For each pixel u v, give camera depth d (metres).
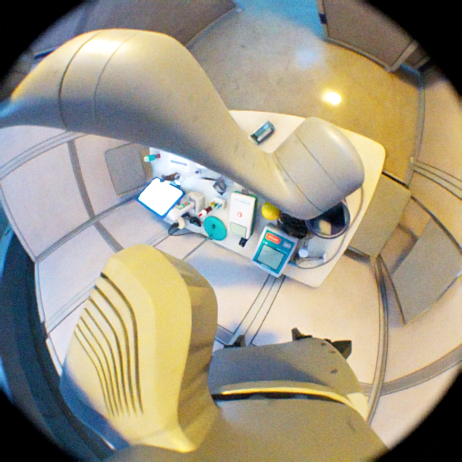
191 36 0.599
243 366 0.069
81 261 0.690
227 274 0.723
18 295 1.304
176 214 0.595
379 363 0.285
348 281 0.673
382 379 0.210
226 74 0.848
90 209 0.963
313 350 0.071
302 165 0.119
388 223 0.478
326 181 0.113
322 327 0.498
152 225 1.000
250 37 0.537
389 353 0.278
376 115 0.480
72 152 0.653
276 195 0.135
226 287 0.666
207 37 0.635
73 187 0.772
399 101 0.291
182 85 0.059
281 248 0.533
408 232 0.477
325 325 0.503
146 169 1.307
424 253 0.262
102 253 0.763
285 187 0.136
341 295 0.610
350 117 0.610
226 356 0.092
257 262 0.583
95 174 0.899
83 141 0.693
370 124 0.546
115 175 0.960
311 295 0.627
